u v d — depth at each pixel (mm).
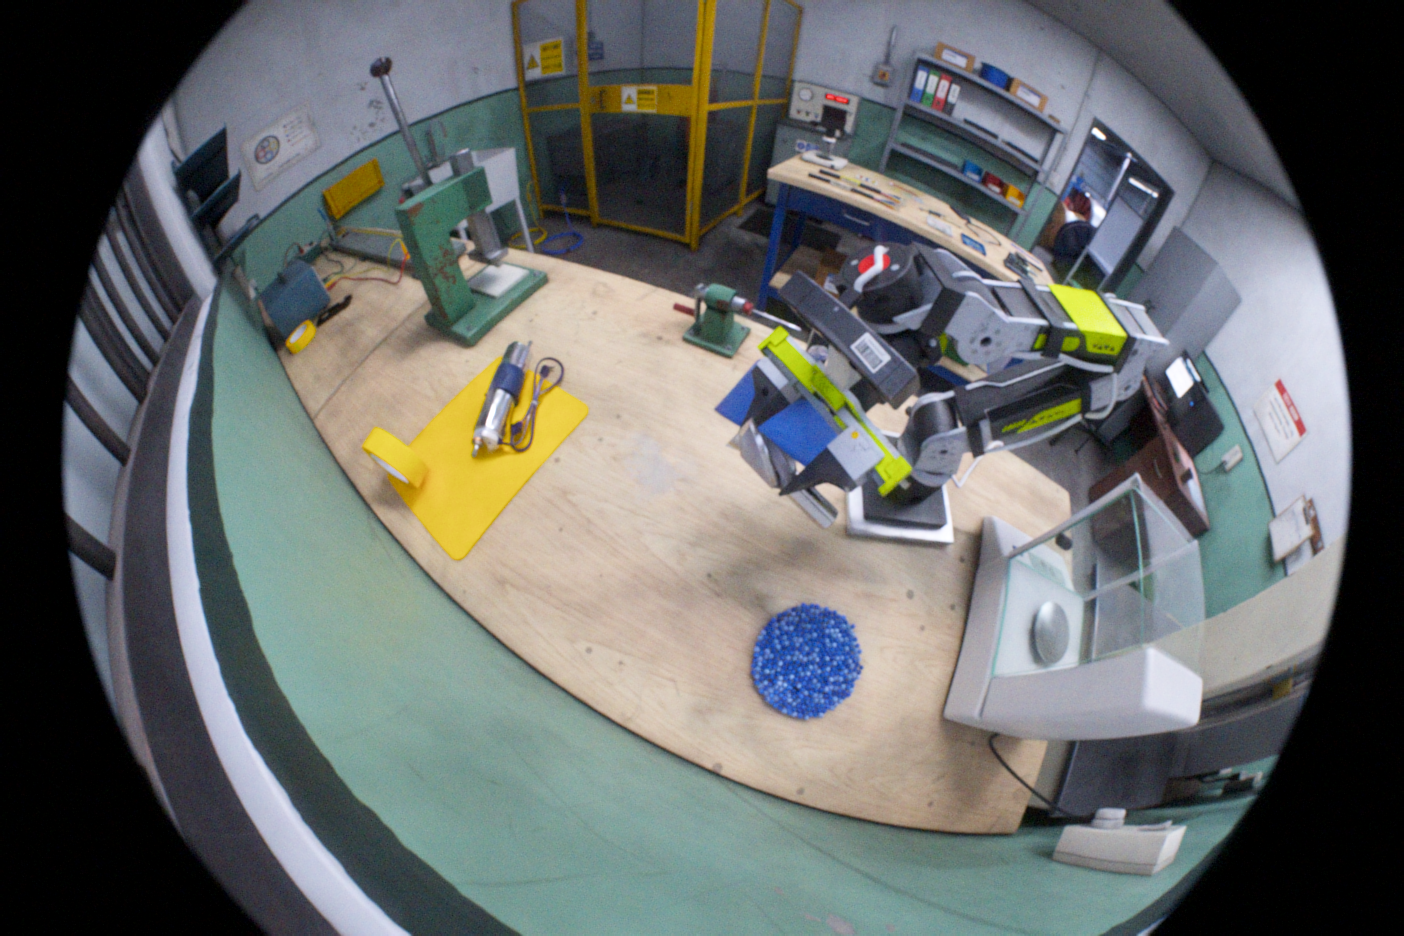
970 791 288
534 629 394
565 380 591
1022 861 128
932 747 333
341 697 83
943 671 387
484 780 111
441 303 562
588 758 215
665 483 508
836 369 280
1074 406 275
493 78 1385
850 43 1578
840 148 2174
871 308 251
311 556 158
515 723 200
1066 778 259
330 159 834
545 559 440
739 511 495
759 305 1954
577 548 452
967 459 569
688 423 561
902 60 1511
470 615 403
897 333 277
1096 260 2557
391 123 1033
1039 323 215
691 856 130
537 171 2320
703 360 631
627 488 500
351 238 931
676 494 501
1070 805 222
